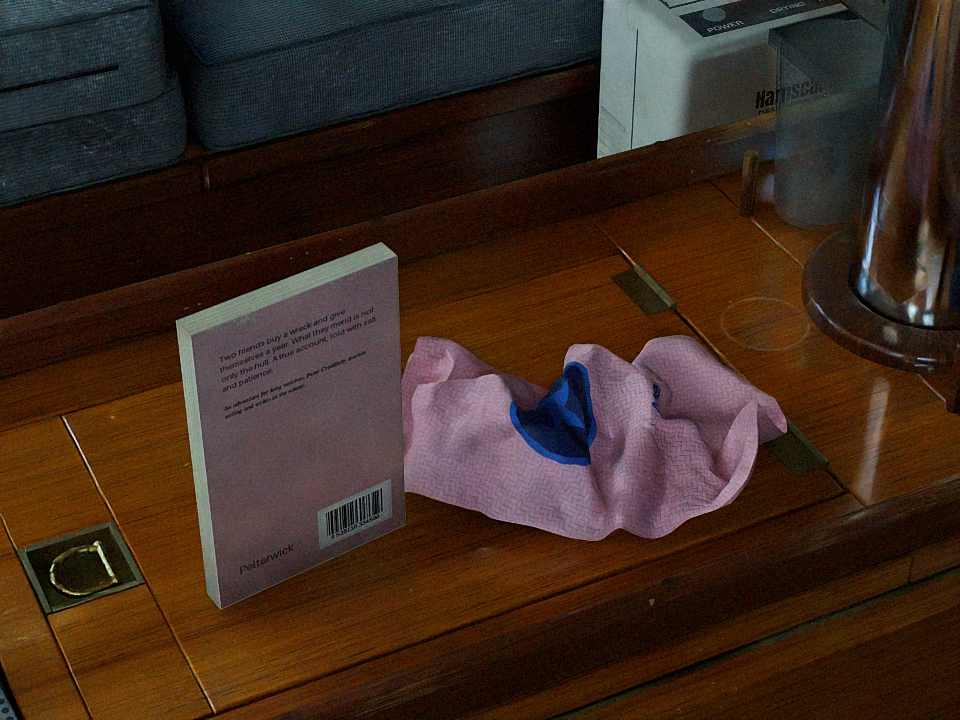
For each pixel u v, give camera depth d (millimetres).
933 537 1033
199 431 935
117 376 1153
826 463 1088
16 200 2008
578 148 2313
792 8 2069
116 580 1025
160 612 1005
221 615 1003
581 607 1007
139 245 2119
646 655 982
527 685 953
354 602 1010
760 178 1314
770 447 1102
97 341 1163
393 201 2237
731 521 1056
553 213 1263
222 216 2146
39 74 1857
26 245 2057
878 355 1157
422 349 1101
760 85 2070
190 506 1066
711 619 988
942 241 1132
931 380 1149
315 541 1018
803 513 1061
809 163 1328
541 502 1039
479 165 2263
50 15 1846
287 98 2075
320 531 1017
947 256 1137
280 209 2174
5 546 1042
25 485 1079
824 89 1950
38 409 1130
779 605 1008
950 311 1161
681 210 1285
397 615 1003
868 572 1027
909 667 1051
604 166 1265
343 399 977
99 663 978
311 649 985
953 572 1056
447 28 2117
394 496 1036
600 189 1270
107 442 1107
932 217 1124
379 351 974
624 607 960
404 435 1105
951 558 1051
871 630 1024
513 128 2255
